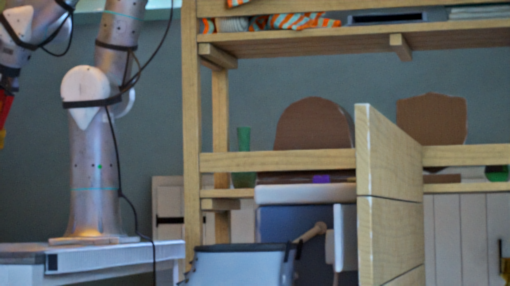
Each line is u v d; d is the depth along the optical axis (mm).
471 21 2499
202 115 4747
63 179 5197
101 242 3067
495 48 4281
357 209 1573
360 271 1567
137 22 3213
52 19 3313
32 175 5194
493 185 2473
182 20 2620
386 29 2533
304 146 2600
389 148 1831
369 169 1572
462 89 4477
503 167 2564
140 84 4627
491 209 4805
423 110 2574
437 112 2570
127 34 3199
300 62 4438
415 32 2536
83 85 3116
